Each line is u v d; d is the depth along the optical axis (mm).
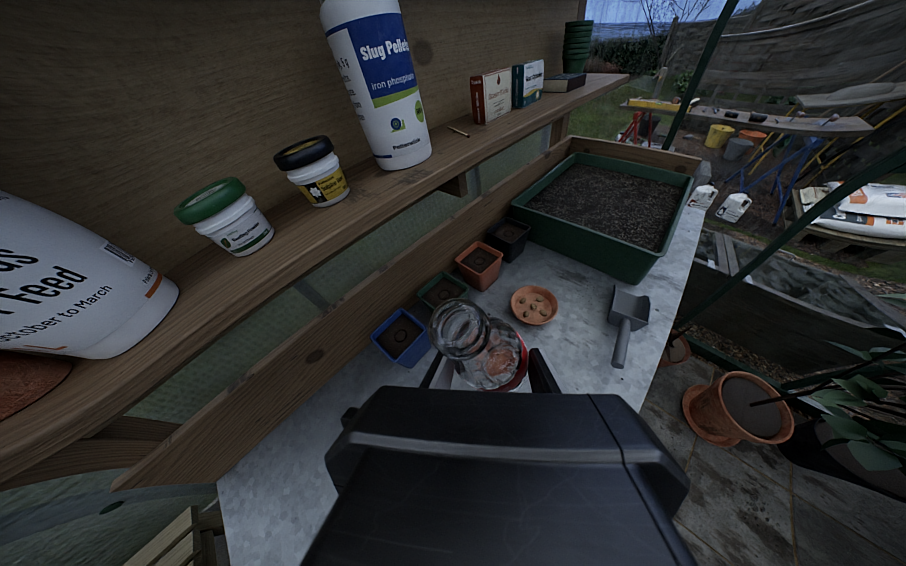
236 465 383
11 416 119
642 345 424
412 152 259
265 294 179
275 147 246
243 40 179
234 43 176
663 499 52
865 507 662
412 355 436
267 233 206
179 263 225
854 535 632
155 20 141
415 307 578
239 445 373
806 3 2930
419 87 336
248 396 348
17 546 983
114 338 133
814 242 1447
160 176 183
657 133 3191
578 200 639
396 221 2524
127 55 140
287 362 379
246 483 361
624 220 556
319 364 438
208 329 156
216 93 186
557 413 65
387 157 258
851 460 622
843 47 1870
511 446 55
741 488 747
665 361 986
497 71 313
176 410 1379
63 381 133
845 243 1292
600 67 6343
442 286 509
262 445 405
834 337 767
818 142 1193
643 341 429
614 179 695
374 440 59
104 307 125
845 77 1933
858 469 609
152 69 150
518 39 420
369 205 223
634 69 6998
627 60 6982
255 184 249
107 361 140
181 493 430
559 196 674
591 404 67
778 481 731
